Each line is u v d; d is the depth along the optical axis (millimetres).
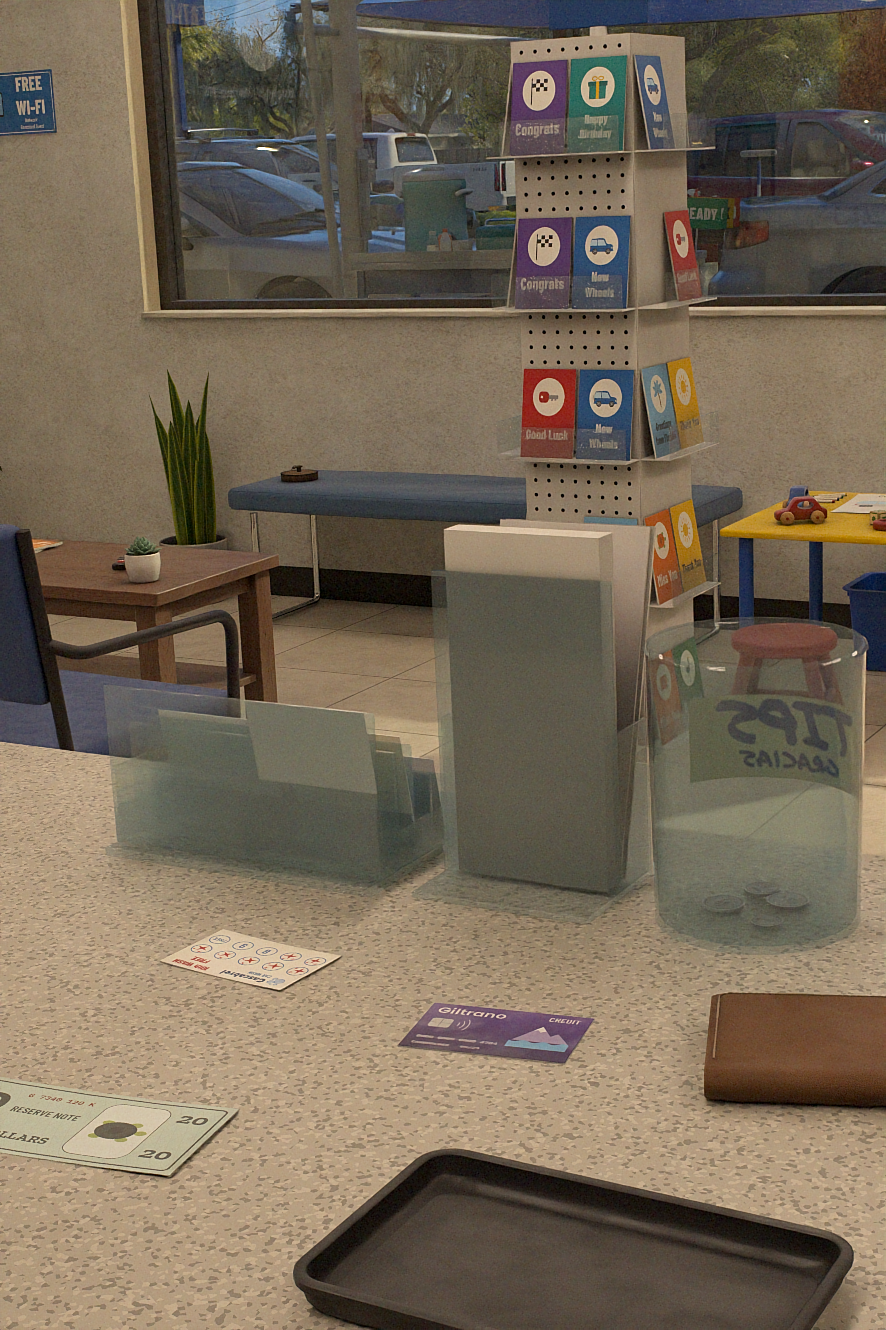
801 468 5667
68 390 6888
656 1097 936
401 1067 979
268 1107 943
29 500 7086
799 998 994
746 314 5616
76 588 4703
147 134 6592
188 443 6435
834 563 5683
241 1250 819
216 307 6616
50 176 6717
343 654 5799
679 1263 789
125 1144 912
